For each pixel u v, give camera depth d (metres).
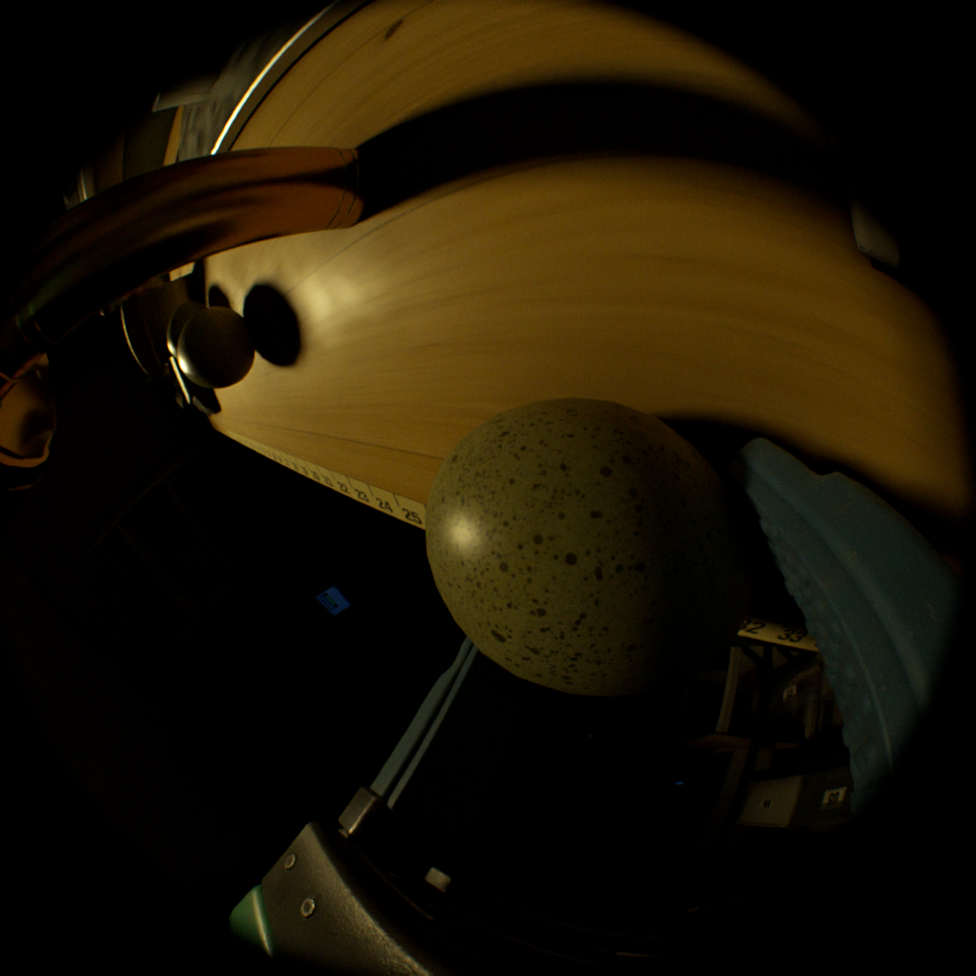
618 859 0.571
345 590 1.161
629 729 1.540
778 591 0.057
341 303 0.091
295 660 1.651
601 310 0.052
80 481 0.473
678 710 0.913
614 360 0.058
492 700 0.053
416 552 1.379
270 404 0.204
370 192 0.053
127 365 0.610
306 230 0.054
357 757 1.635
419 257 0.065
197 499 1.127
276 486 1.565
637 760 1.309
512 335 0.068
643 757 1.311
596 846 0.785
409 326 0.083
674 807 0.504
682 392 0.052
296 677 1.583
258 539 1.358
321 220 0.052
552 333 0.062
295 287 0.099
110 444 0.623
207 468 1.156
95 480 0.562
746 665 0.751
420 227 0.058
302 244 0.079
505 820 2.766
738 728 0.781
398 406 0.111
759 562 0.059
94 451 0.538
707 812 0.399
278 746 1.546
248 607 1.401
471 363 0.081
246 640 1.466
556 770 2.363
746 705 0.842
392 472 0.146
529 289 0.058
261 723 1.510
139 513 0.815
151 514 0.882
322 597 1.841
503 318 0.066
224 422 0.465
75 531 0.445
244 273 0.113
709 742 0.511
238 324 0.126
